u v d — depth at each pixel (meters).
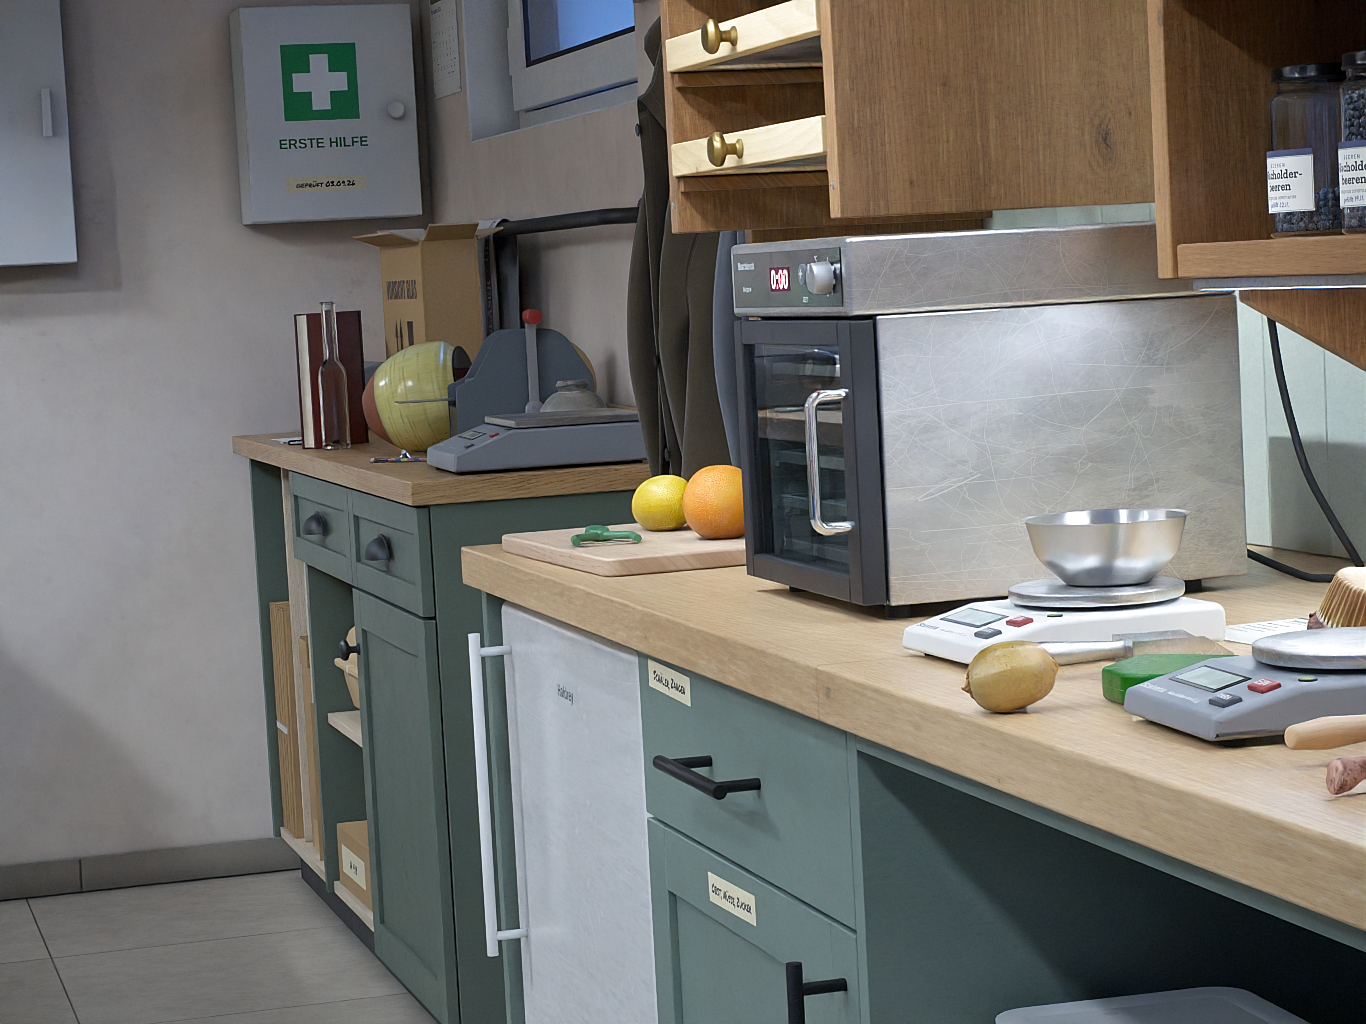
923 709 1.943
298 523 5.476
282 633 5.958
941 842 2.158
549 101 5.595
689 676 2.524
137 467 6.135
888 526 2.371
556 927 3.086
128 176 6.094
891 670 2.095
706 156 3.122
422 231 5.538
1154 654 1.946
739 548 2.881
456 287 5.236
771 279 2.523
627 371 4.909
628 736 2.758
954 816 2.159
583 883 2.963
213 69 6.129
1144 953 2.208
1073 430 2.410
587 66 5.315
